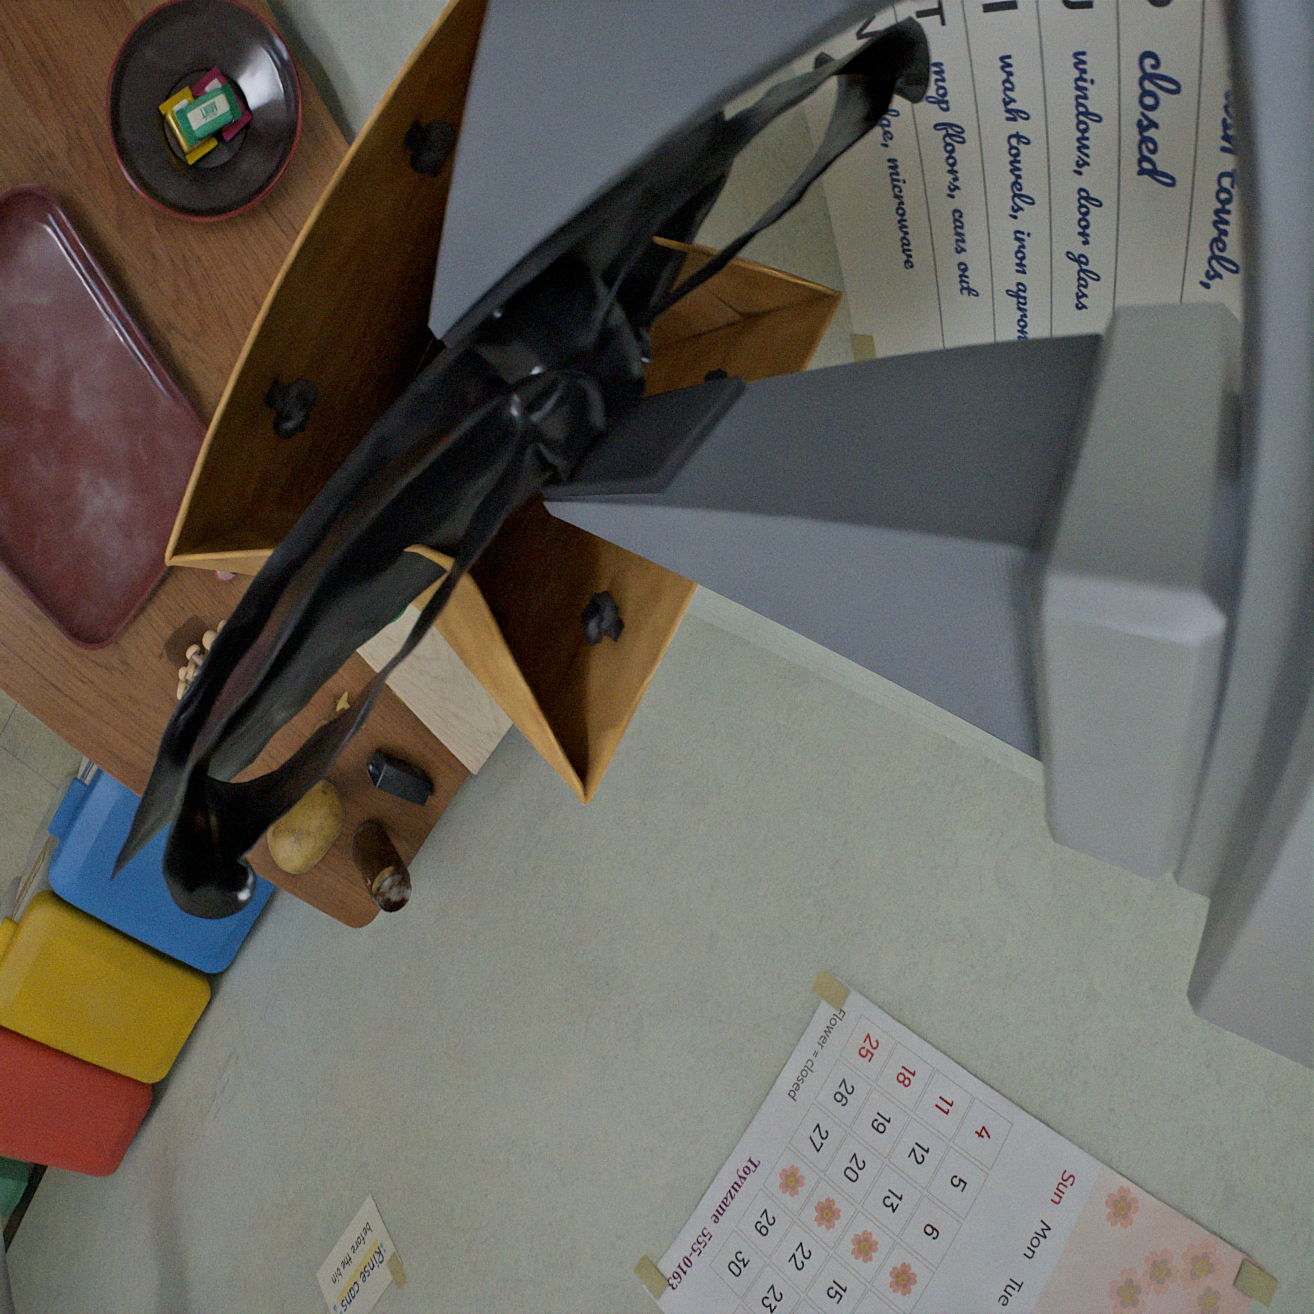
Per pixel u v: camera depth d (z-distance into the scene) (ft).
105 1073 2.126
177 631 1.483
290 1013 2.377
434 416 0.269
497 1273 1.463
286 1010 2.397
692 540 0.209
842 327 1.032
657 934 1.894
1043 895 1.429
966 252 0.751
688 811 2.087
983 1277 1.016
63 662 1.224
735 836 1.961
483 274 0.180
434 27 0.220
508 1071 1.835
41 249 0.899
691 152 0.292
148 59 0.901
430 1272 1.523
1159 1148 0.972
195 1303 1.684
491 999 2.011
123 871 2.086
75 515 1.160
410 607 1.709
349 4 1.069
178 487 1.373
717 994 1.708
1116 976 1.228
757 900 1.813
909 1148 1.259
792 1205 1.300
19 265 0.868
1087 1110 1.107
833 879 1.742
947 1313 1.005
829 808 1.866
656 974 1.822
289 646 0.269
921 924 1.555
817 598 0.175
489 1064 1.875
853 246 0.881
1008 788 1.627
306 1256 1.680
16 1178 2.416
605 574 0.506
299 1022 2.325
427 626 0.216
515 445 0.297
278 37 1.085
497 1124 1.744
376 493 0.180
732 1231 1.319
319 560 0.167
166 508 1.361
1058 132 0.537
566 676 0.482
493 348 0.216
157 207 1.038
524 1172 1.623
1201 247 0.495
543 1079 1.775
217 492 0.274
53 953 1.843
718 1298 1.232
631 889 2.021
